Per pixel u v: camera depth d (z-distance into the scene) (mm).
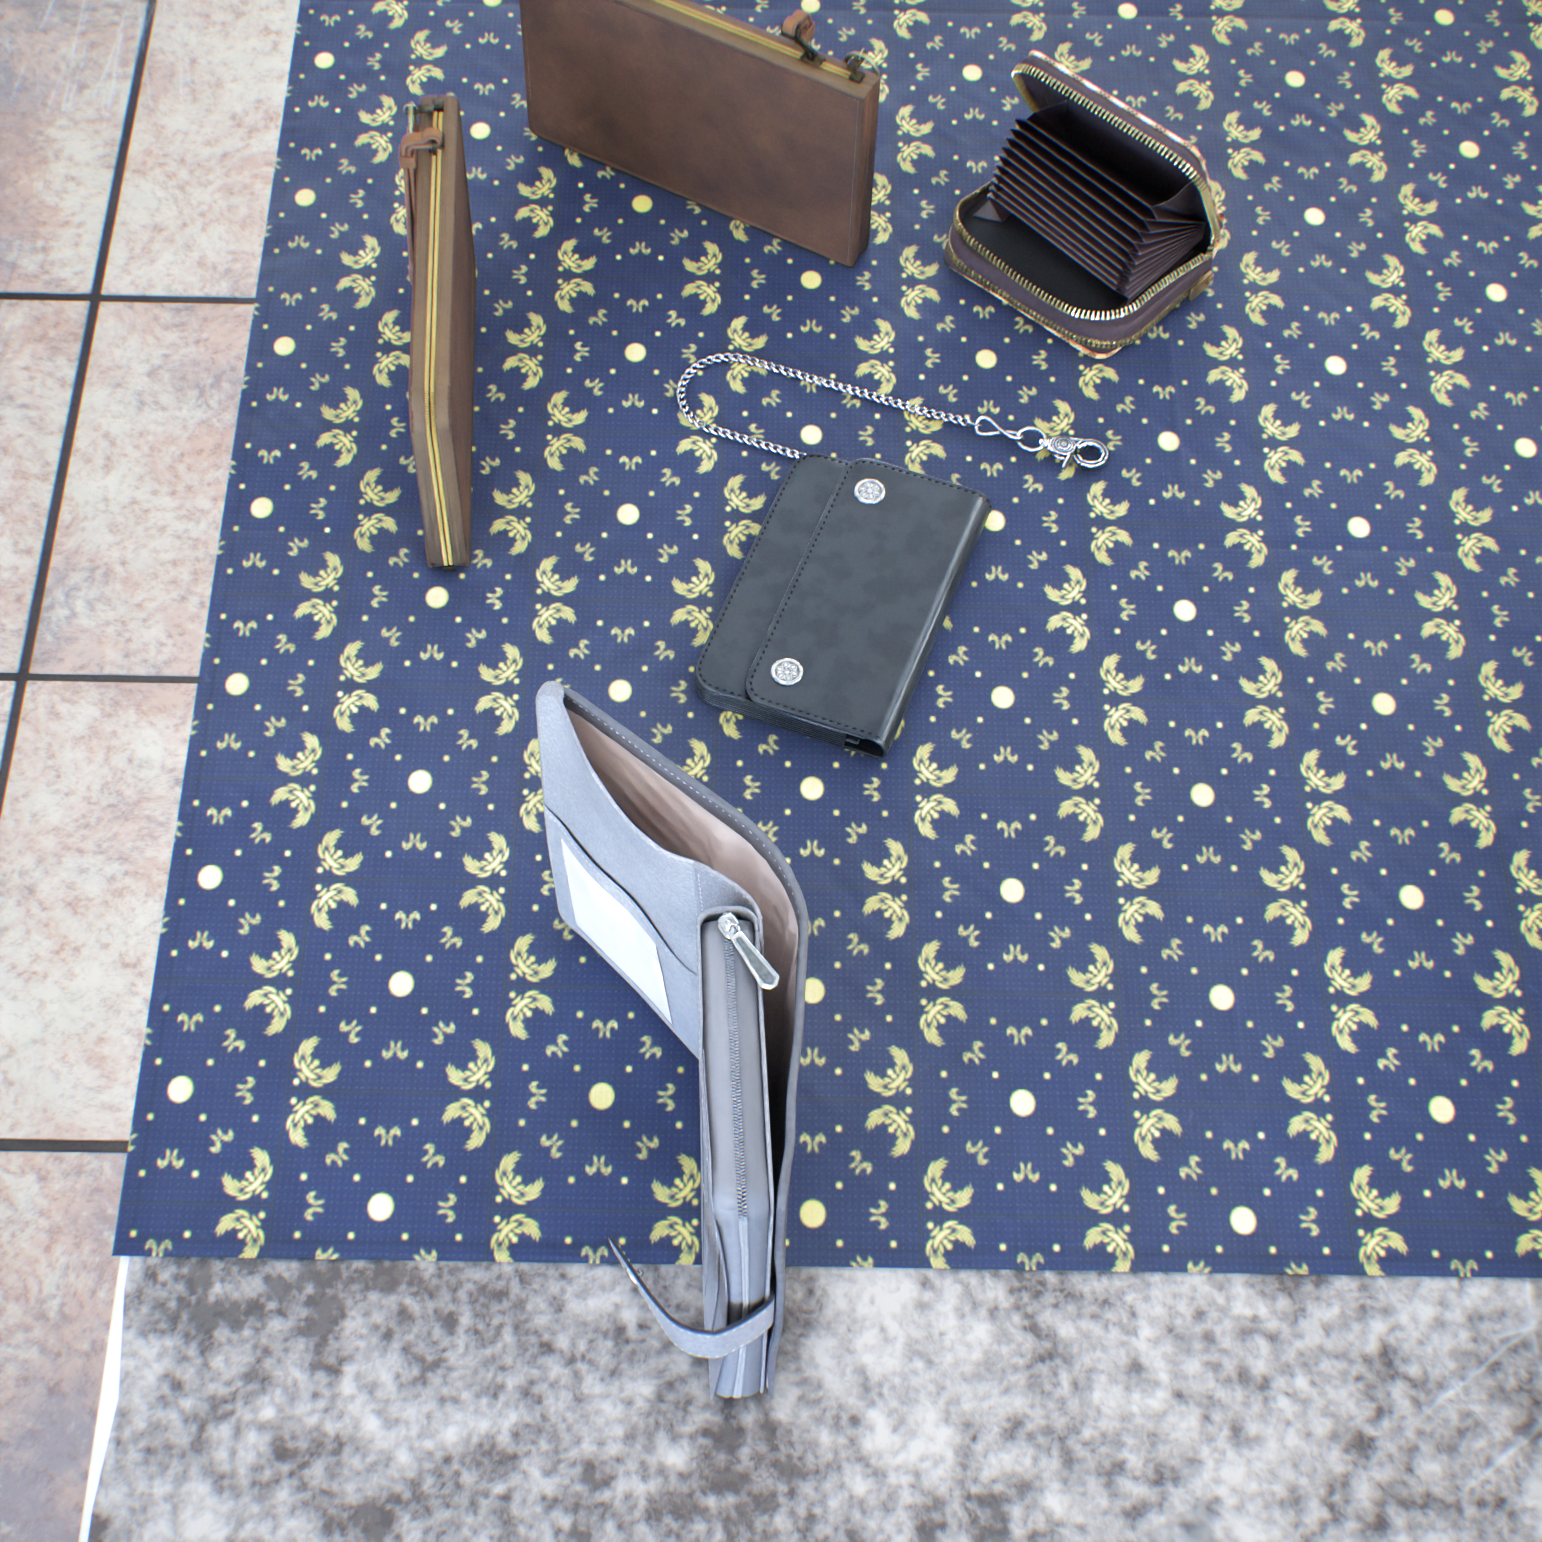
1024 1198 1111
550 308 1375
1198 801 1218
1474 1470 1053
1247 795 1221
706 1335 965
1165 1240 1102
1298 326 1377
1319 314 1382
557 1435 1054
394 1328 1077
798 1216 1105
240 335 2556
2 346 2543
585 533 1296
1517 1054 1151
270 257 1391
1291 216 1419
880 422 1337
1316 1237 1104
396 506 1303
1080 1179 1116
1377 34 1497
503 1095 1133
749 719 1239
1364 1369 1075
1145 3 1507
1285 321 1379
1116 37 1492
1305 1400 1067
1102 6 1505
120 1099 2119
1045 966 1171
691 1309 1084
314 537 1292
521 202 1416
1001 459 1326
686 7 1323
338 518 1299
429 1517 1036
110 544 2417
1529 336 1376
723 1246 932
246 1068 1138
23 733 2305
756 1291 964
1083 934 1180
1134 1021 1157
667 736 1233
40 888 2222
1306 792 1222
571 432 1331
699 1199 1108
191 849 1196
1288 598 1282
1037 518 1306
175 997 1155
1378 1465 1053
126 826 2256
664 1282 1090
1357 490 1319
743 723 1238
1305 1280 1095
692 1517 1038
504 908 1182
